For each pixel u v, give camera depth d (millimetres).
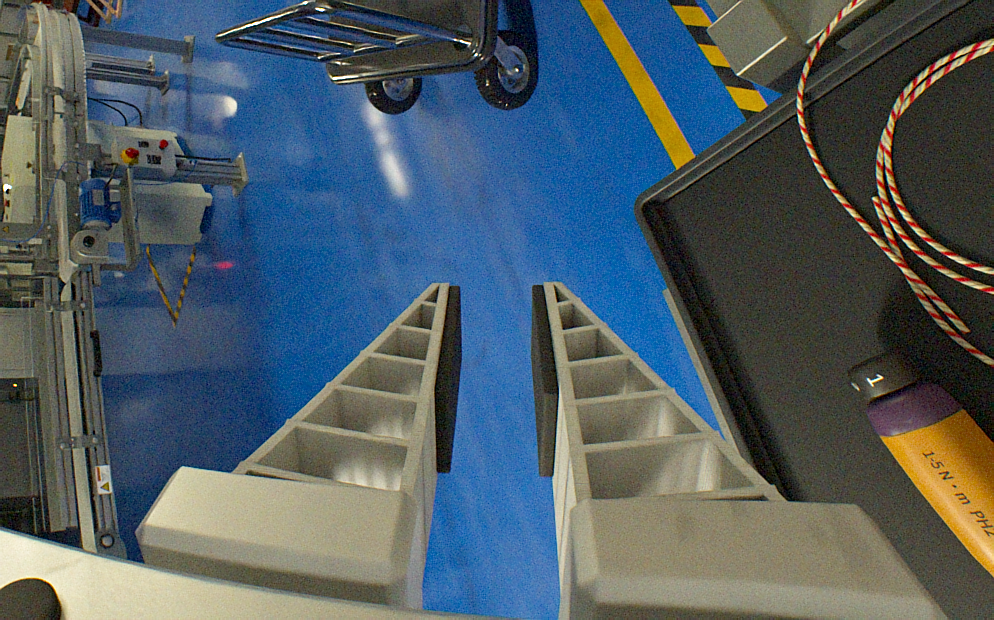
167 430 3694
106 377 4952
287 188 2698
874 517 265
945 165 257
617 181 1391
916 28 270
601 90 1449
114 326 4827
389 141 2138
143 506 4004
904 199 270
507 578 1501
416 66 1602
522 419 1545
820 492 286
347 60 1871
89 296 2301
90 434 2016
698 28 1239
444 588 1684
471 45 1439
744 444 313
